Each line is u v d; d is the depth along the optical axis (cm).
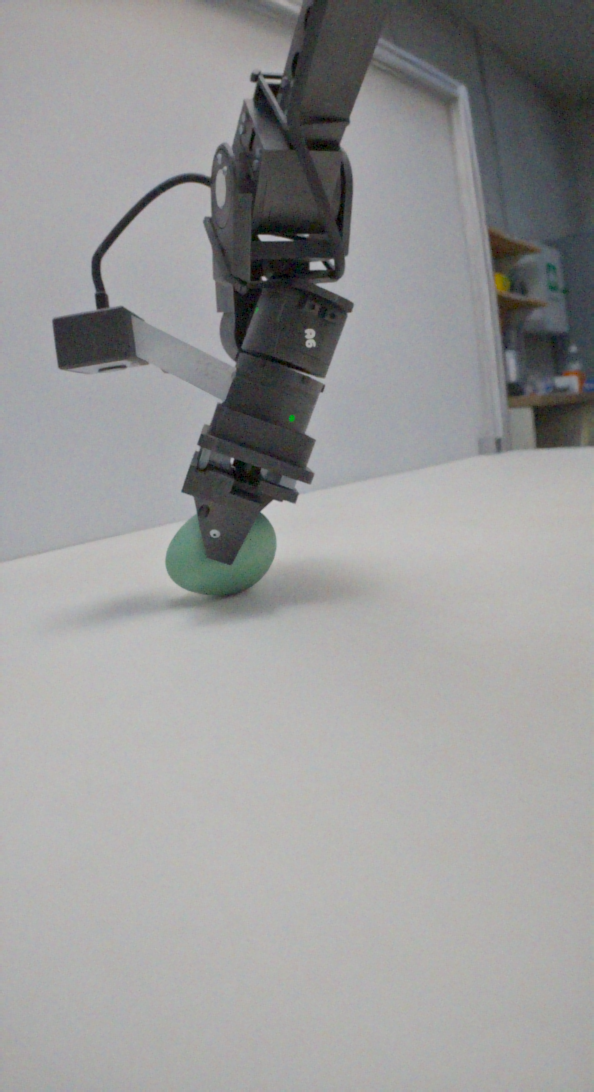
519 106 354.9
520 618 32.6
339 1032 10.4
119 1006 11.3
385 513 74.2
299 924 13.5
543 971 11.1
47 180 73.4
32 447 74.3
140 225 83.4
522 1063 9.1
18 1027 10.7
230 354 48.7
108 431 81.5
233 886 15.0
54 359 75.8
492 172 322.0
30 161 71.6
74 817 18.7
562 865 14.1
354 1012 10.8
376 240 119.5
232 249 38.1
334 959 12.3
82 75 75.4
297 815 17.9
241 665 30.8
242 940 13.1
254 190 36.4
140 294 84.0
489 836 15.8
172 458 88.6
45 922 13.9
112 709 27.0
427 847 15.7
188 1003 11.4
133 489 84.4
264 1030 10.6
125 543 74.8
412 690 25.7
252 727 24.0
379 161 120.2
